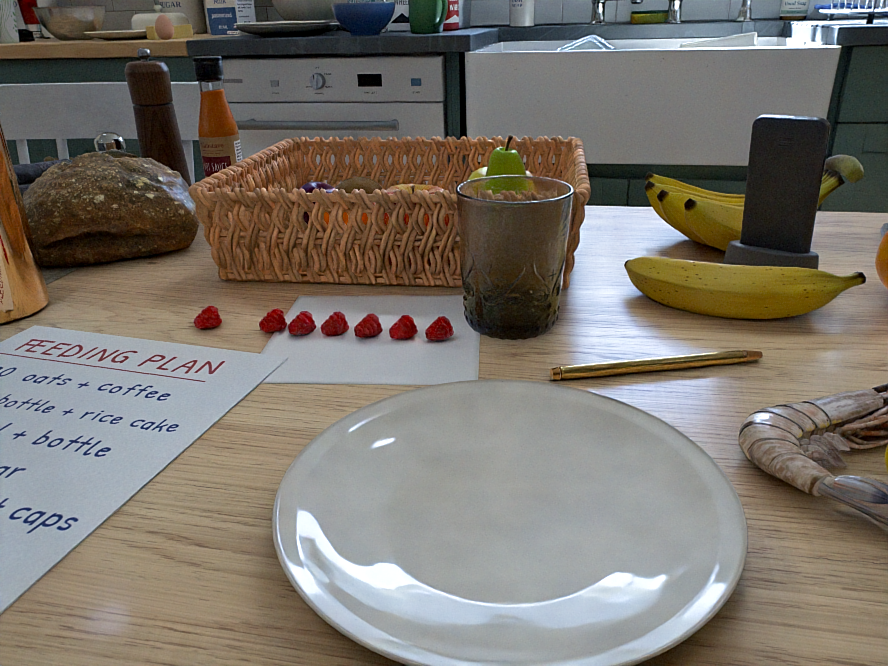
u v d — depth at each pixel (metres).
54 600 0.285
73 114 1.032
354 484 0.334
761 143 0.540
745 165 1.519
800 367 0.449
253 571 0.297
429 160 0.782
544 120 1.559
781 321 0.514
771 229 0.568
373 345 0.494
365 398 0.427
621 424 0.365
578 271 0.621
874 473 0.347
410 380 0.446
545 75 1.519
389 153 0.790
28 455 0.379
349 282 0.602
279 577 0.294
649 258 0.553
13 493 0.348
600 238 0.707
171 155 0.835
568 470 0.346
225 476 0.359
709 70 1.452
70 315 0.559
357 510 0.318
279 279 0.610
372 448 0.358
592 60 1.488
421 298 0.572
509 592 0.275
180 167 0.848
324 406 0.420
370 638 0.240
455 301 0.564
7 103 1.032
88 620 0.275
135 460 0.372
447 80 1.625
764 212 0.565
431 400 0.389
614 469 0.342
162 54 1.688
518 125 1.575
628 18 2.020
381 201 0.556
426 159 0.782
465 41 1.540
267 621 0.273
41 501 0.342
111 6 2.306
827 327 0.502
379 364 0.467
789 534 0.309
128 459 0.373
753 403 0.410
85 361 0.481
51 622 0.275
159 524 0.326
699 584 0.262
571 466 0.349
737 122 1.483
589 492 0.330
